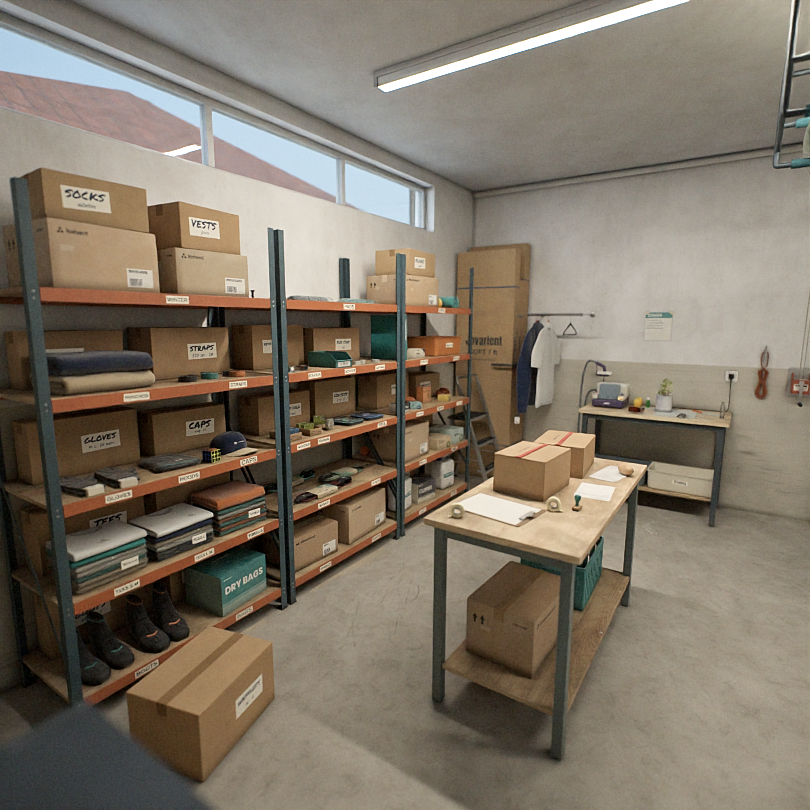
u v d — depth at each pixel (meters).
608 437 4.793
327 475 3.277
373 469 3.583
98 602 1.940
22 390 1.988
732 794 1.693
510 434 4.939
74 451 2.141
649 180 4.330
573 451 2.469
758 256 3.982
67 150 2.162
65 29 2.133
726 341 4.172
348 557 3.377
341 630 2.580
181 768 1.749
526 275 4.929
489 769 1.783
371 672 2.273
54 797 0.617
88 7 2.163
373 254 3.946
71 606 1.861
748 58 2.555
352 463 3.731
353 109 3.193
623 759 1.826
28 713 2.027
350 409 3.611
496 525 1.902
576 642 2.204
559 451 2.300
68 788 0.629
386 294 3.630
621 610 2.771
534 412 5.166
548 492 2.184
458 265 4.973
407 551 3.469
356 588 2.986
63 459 2.108
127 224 1.974
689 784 1.729
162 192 2.519
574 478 2.478
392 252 3.616
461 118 3.326
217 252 2.298
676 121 3.360
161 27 2.308
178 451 2.537
